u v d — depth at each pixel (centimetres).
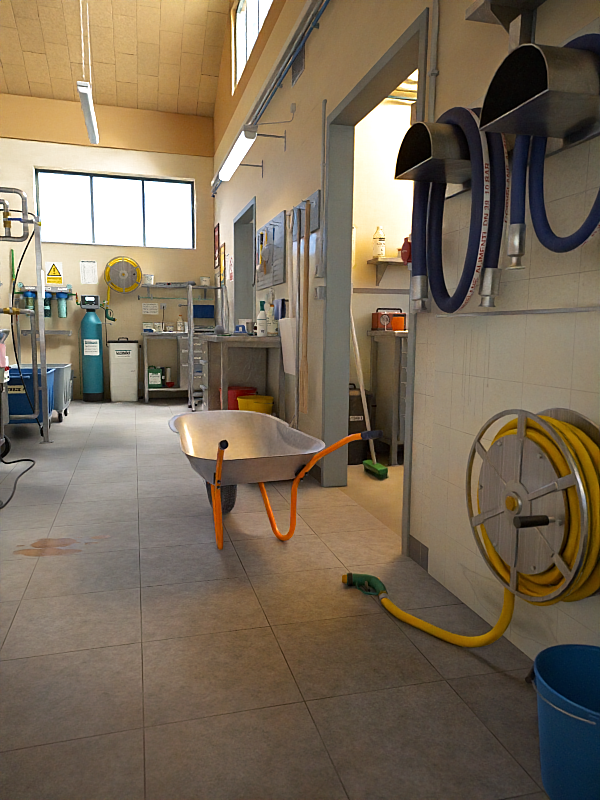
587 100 132.0
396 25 255.7
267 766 132.3
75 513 308.9
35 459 434.3
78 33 674.6
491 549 165.6
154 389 772.4
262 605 207.7
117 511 312.6
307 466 252.2
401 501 335.5
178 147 794.0
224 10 662.2
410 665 172.0
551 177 163.9
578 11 154.2
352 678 165.2
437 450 227.2
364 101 305.6
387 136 442.1
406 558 251.8
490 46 190.6
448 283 217.2
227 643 182.7
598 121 145.1
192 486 363.0
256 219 544.2
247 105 572.6
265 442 304.7
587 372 152.0
